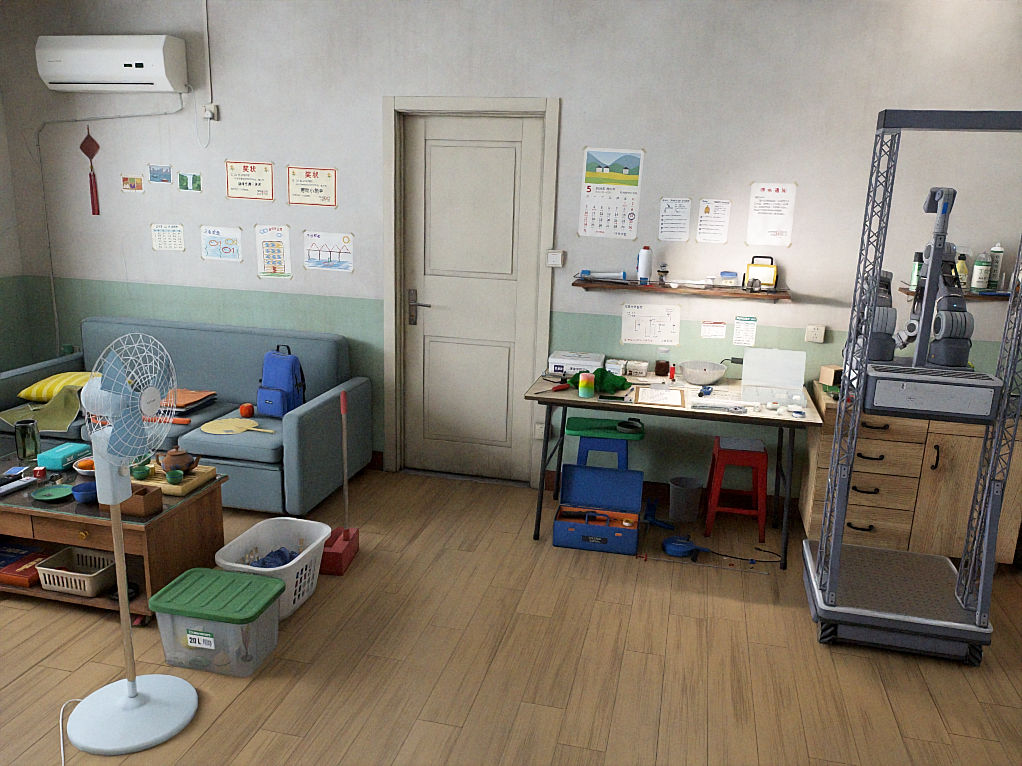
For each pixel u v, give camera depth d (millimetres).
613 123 4009
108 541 2988
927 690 2828
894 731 2607
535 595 3388
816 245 3923
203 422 4233
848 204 3848
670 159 3986
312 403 4011
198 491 3207
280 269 4610
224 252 4666
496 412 4595
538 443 4482
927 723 2652
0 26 4663
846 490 2997
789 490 3601
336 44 4237
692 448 4299
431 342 4588
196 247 4702
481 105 4126
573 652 2986
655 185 4031
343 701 2664
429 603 3296
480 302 4464
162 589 2843
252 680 2759
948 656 2960
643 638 3093
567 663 2916
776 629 3188
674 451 4325
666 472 4362
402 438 4741
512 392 4550
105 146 4686
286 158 4447
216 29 4368
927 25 3604
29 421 3495
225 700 2650
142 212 4730
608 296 4214
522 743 2494
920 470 3633
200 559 3286
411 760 2405
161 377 2384
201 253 4703
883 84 3698
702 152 3945
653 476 4384
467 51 4091
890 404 2907
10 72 4717
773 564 3739
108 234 4817
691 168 3973
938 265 2974
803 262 3955
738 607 3345
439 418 4685
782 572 3664
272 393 4197
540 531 4009
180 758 2382
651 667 2909
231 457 3921
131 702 2524
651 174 4023
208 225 4651
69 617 3106
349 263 4504
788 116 3820
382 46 4184
